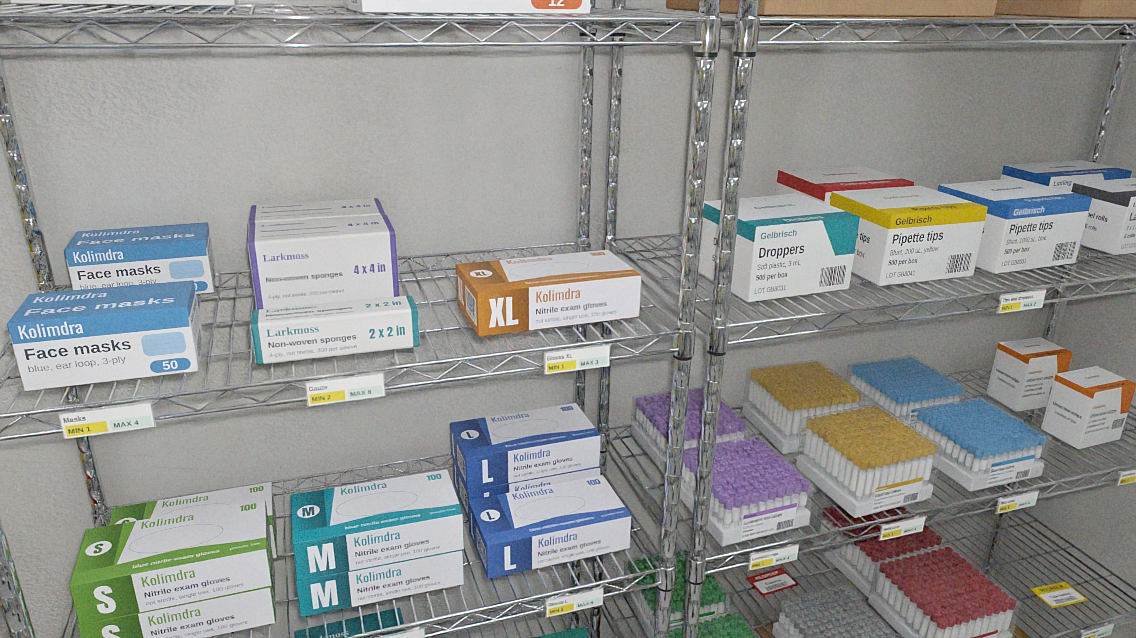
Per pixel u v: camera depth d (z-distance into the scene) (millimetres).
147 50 1214
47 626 1494
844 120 1653
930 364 1986
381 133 1367
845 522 1920
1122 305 1924
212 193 1316
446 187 1437
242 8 1115
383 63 1328
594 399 1703
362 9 933
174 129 1264
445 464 1644
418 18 880
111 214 1279
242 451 1493
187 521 1178
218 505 1324
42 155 1220
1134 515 1953
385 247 1197
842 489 1463
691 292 1121
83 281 1180
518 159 1461
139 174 1271
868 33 1598
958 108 1734
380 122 1360
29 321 916
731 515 1342
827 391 1645
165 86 1239
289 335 1011
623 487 1815
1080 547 2103
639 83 1482
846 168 1605
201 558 1103
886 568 1773
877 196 1391
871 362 1831
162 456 1448
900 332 1915
